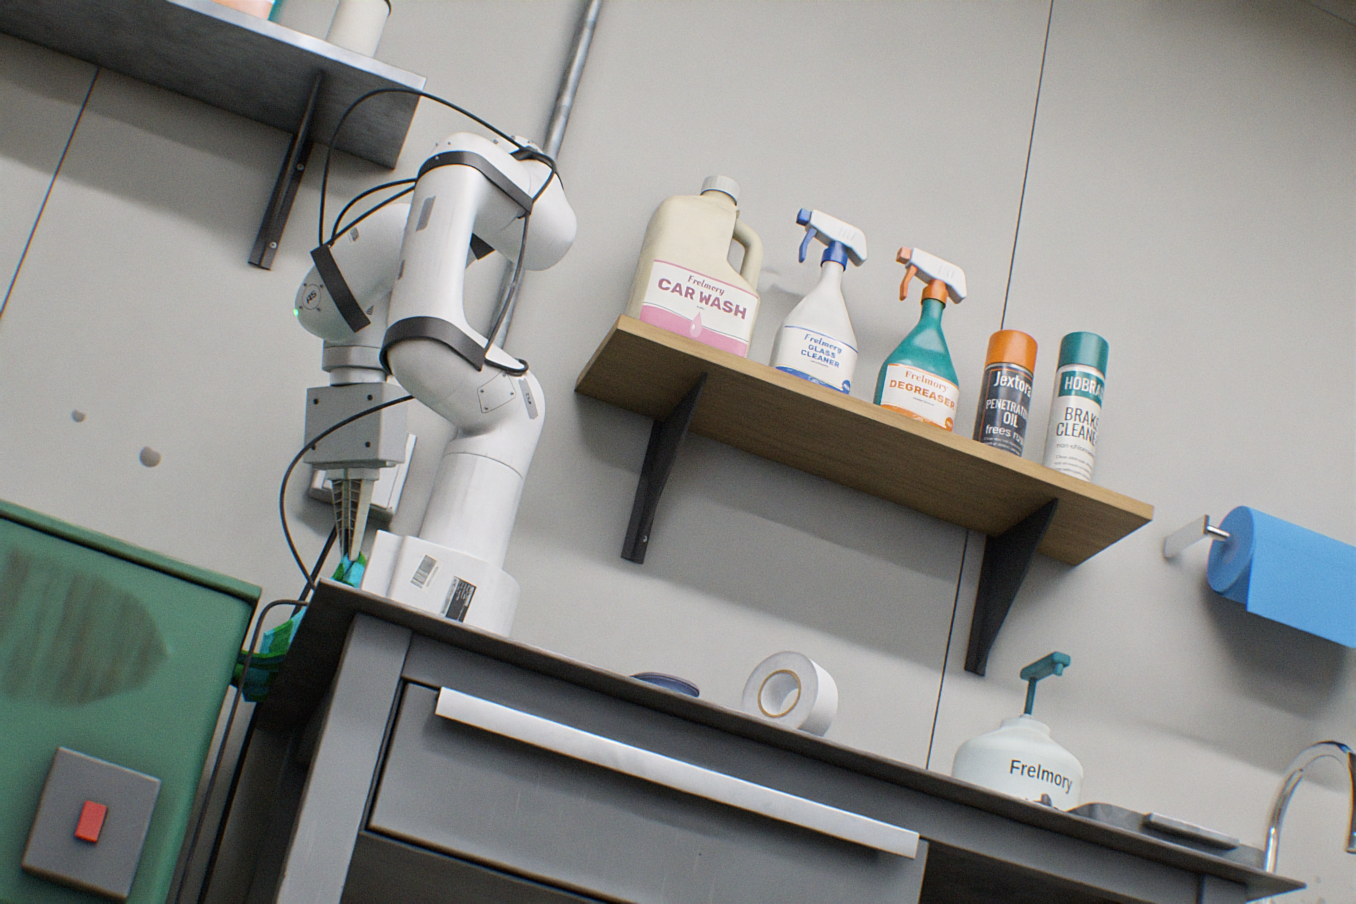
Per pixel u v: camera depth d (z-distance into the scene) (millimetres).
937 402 2377
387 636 1622
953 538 2470
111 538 1602
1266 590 2421
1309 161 2869
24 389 2167
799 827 1684
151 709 1571
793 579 2384
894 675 2384
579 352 2395
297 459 1836
